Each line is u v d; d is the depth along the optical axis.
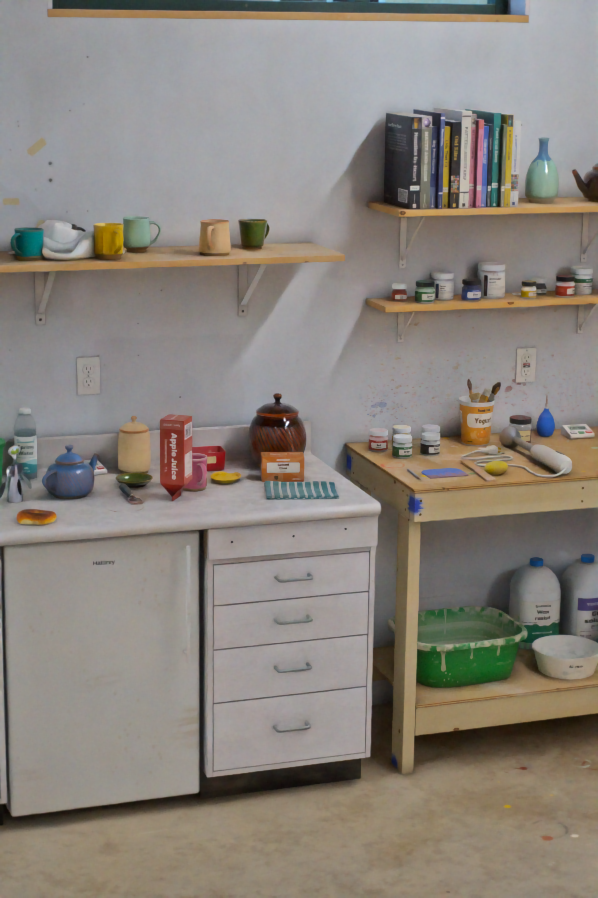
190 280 5.327
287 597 5.001
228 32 5.190
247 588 4.956
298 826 4.981
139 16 5.095
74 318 5.240
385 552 5.747
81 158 5.138
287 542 4.949
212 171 5.271
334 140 5.370
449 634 5.691
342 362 5.545
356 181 5.422
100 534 4.750
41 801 4.934
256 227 5.207
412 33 5.371
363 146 5.404
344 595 5.057
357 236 5.465
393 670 5.562
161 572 4.890
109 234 4.956
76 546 4.794
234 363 5.432
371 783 5.265
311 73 5.299
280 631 5.019
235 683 5.012
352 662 5.115
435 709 5.315
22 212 5.120
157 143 5.199
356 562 5.045
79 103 5.100
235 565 4.928
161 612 4.918
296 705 5.089
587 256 5.733
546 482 5.207
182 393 5.401
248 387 5.465
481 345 5.685
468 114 5.227
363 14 5.306
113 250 4.970
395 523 5.734
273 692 5.056
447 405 5.696
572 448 5.577
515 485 5.181
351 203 5.434
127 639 4.904
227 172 5.287
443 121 5.206
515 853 4.837
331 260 5.136
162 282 5.301
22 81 5.034
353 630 5.092
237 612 4.963
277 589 4.986
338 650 5.092
